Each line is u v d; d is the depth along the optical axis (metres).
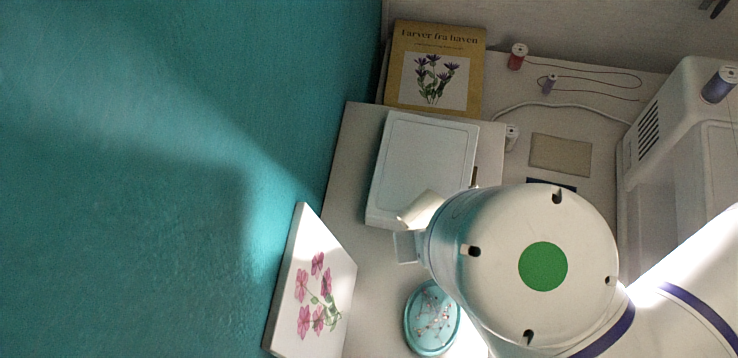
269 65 0.463
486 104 1.265
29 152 0.191
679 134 0.941
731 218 0.451
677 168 0.937
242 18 0.381
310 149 0.701
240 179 0.433
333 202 0.870
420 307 0.787
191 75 0.313
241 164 0.429
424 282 0.795
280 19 0.474
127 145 0.255
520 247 0.359
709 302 0.400
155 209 0.294
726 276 0.409
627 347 0.373
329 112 0.801
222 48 0.353
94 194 0.235
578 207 0.362
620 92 1.278
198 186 0.349
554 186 0.368
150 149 0.278
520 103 1.266
